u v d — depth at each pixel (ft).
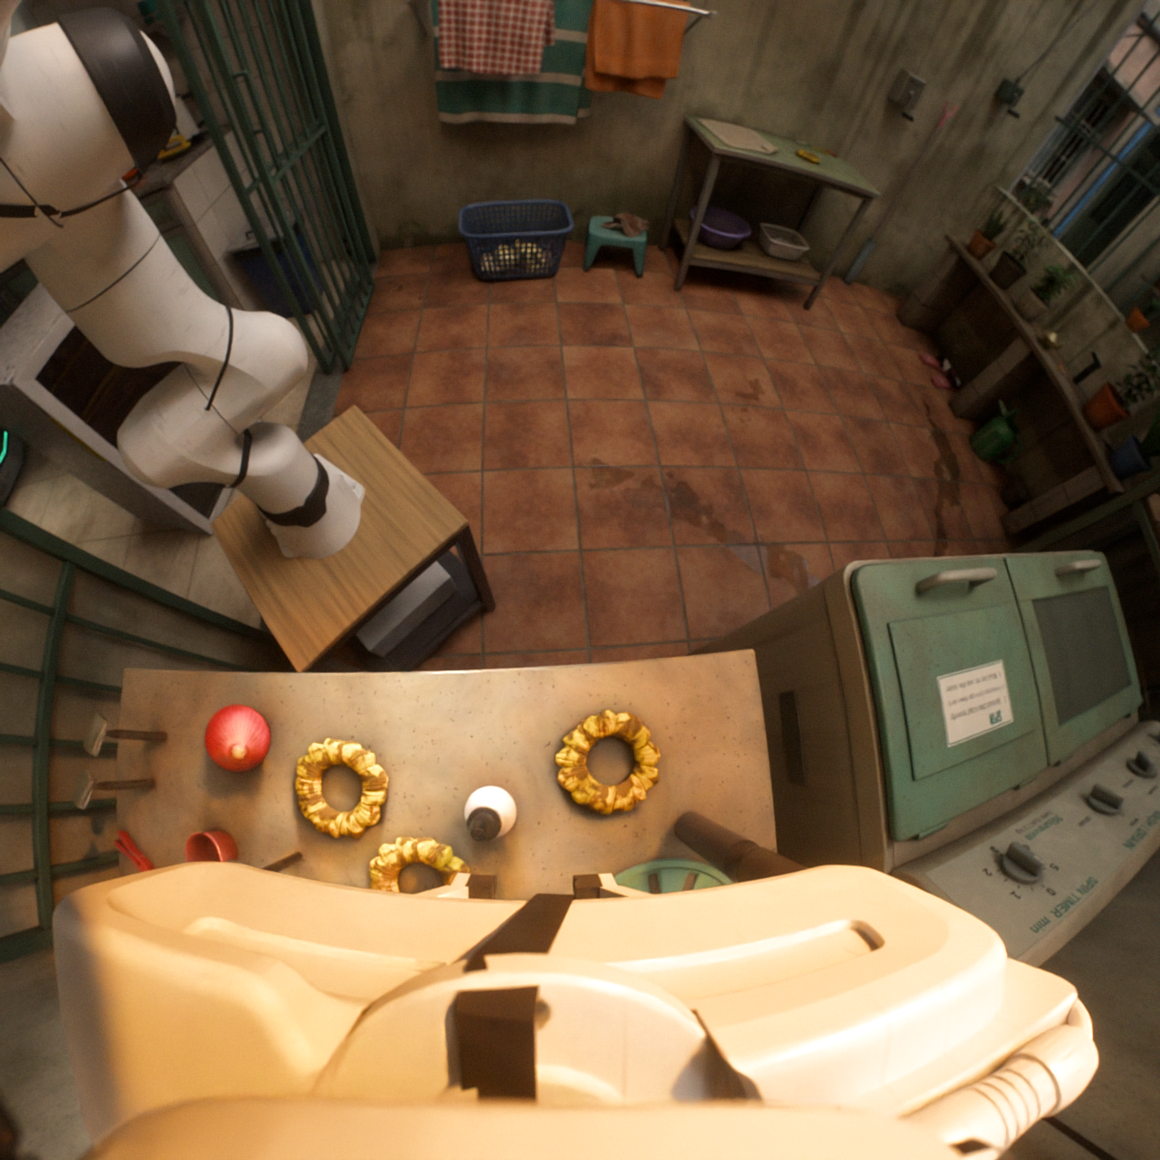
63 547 1.293
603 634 4.082
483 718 1.416
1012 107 2.541
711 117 4.159
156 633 2.060
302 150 2.843
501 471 4.590
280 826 1.225
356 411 2.575
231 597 3.926
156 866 1.090
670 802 1.358
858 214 4.294
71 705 1.353
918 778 1.207
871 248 5.754
